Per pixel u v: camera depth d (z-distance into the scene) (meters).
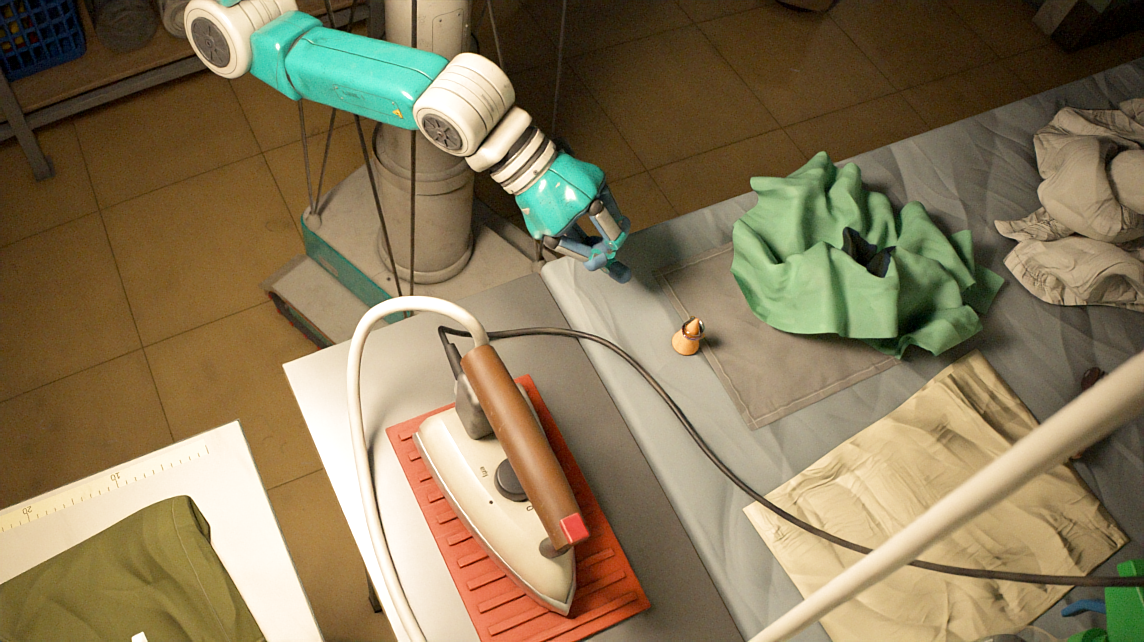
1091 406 0.214
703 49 2.205
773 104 2.118
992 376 0.841
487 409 0.712
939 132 0.986
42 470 1.775
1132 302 0.865
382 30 2.104
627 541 0.804
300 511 1.718
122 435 1.800
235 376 1.846
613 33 2.236
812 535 0.781
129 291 1.947
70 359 1.881
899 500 0.792
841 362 0.858
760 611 0.758
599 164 2.046
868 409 0.835
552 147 0.773
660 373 0.861
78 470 1.772
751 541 0.786
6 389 1.857
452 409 0.802
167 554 0.859
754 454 0.821
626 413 0.851
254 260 1.966
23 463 1.783
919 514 0.785
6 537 0.912
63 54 1.968
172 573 0.856
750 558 0.779
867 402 0.839
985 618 0.735
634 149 2.063
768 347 0.868
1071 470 0.793
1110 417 0.210
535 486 0.676
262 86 2.193
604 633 0.770
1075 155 0.851
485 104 0.747
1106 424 0.213
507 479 0.755
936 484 0.796
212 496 0.923
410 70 0.777
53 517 0.920
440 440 0.790
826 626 0.746
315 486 1.738
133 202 2.053
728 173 2.026
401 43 1.176
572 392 0.870
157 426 1.806
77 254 1.997
